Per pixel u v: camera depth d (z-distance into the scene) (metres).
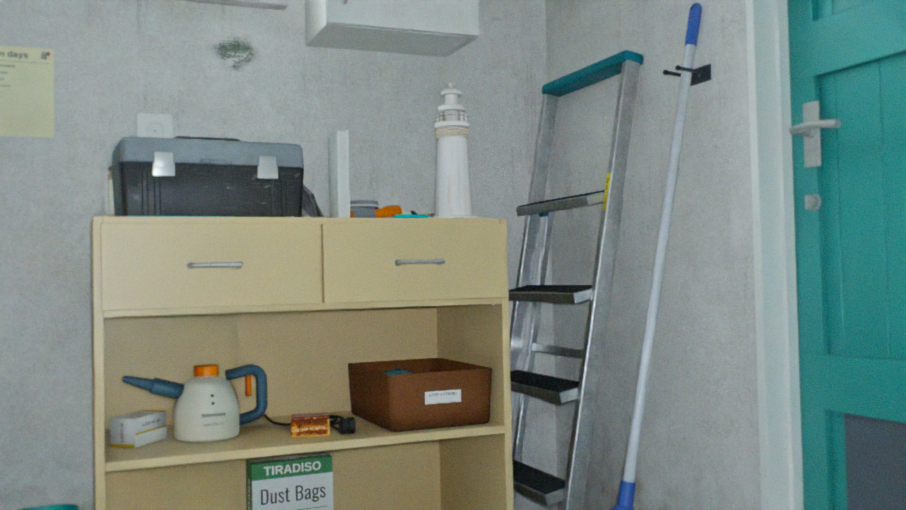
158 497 2.172
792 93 1.838
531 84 2.613
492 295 2.055
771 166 1.829
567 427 2.542
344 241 1.925
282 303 1.870
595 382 2.093
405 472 2.415
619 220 2.171
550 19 2.612
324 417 1.999
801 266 1.819
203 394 1.945
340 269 1.920
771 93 1.835
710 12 1.953
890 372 1.622
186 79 2.240
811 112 1.785
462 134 2.145
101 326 1.751
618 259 2.294
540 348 2.401
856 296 1.713
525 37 2.610
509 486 2.076
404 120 2.458
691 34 1.964
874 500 1.673
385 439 1.965
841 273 1.748
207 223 1.817
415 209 2.461
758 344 1.819
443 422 2.056
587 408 2.083
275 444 1.899
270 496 2.155
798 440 1.817
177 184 1.930
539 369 2.590
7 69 2.084
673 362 2.086
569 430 2.532
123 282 1.752
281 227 1.874
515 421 2.555
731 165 1.895
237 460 2.247
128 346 2.158
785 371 1.824
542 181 2.512
